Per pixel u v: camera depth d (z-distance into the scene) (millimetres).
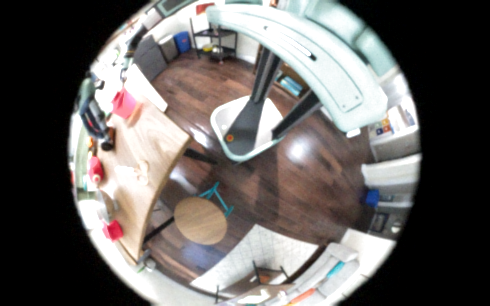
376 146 1213
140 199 165
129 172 165
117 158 166
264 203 928
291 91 1127
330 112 95
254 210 906
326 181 1043
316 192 1003
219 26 522
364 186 1156
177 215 424
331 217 965
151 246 610
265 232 866
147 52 507
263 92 691
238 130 749
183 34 791
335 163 1108
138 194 166
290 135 1082
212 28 706
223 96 1081
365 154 1304
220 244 796
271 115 803
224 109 768
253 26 86
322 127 1175
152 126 204
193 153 351
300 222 921
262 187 954
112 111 112
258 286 356
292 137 1081
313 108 347
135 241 118
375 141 1224
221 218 454
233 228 850
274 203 937
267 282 568
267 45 107
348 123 75
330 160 1102
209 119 1014
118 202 137
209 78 1117
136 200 161
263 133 766
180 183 872
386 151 883
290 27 52
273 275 607
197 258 708
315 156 1079
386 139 785
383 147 963
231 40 960
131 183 167
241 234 845
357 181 1134
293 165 1026
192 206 449
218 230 439
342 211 999
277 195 954
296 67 99
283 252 823
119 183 154
